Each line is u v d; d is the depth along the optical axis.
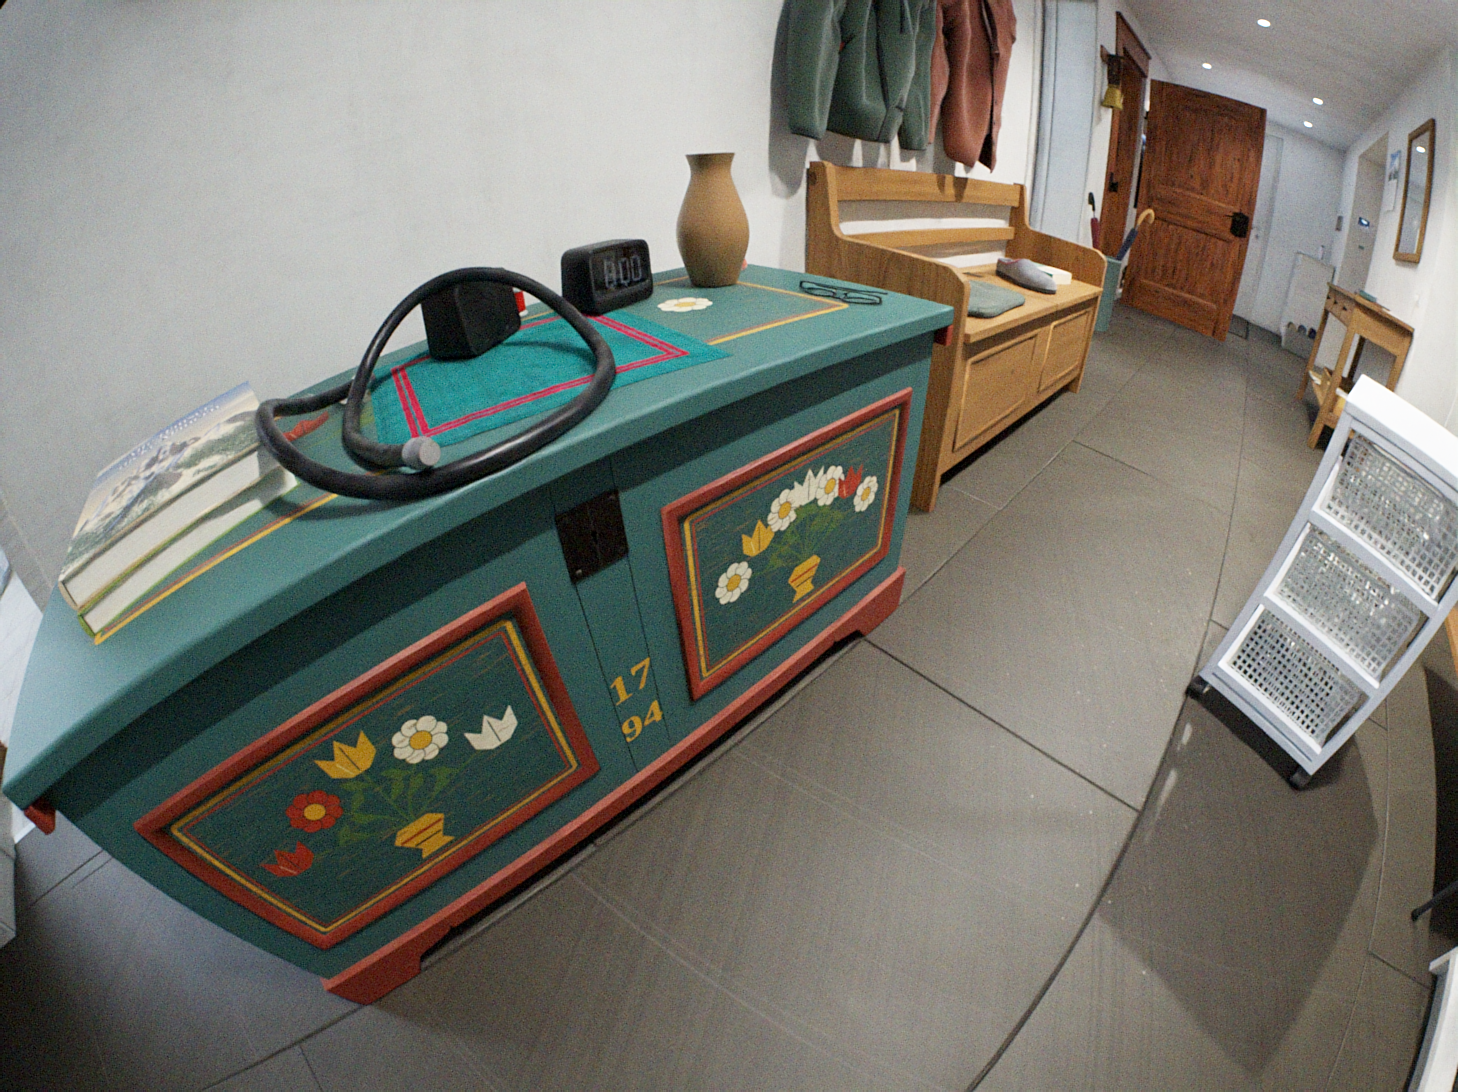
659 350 0.569
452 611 0.421
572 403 0.428
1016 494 1.454
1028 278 1.525
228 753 0.295
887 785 0.819
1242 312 4.313
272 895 0.354
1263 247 3.782
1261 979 0.457
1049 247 1.819
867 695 0.957
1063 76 2.037
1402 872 0.476
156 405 0.463
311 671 0.339
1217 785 0.743
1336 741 0.606
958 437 1.338
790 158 1.079
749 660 0.807
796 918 0.659
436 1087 0.420
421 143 0.587
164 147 0.299
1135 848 0.686
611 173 0.834
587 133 0.760
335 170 0.518
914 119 1.142
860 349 0.626
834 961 0.609
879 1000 0.563
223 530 0.330
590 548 0.501
